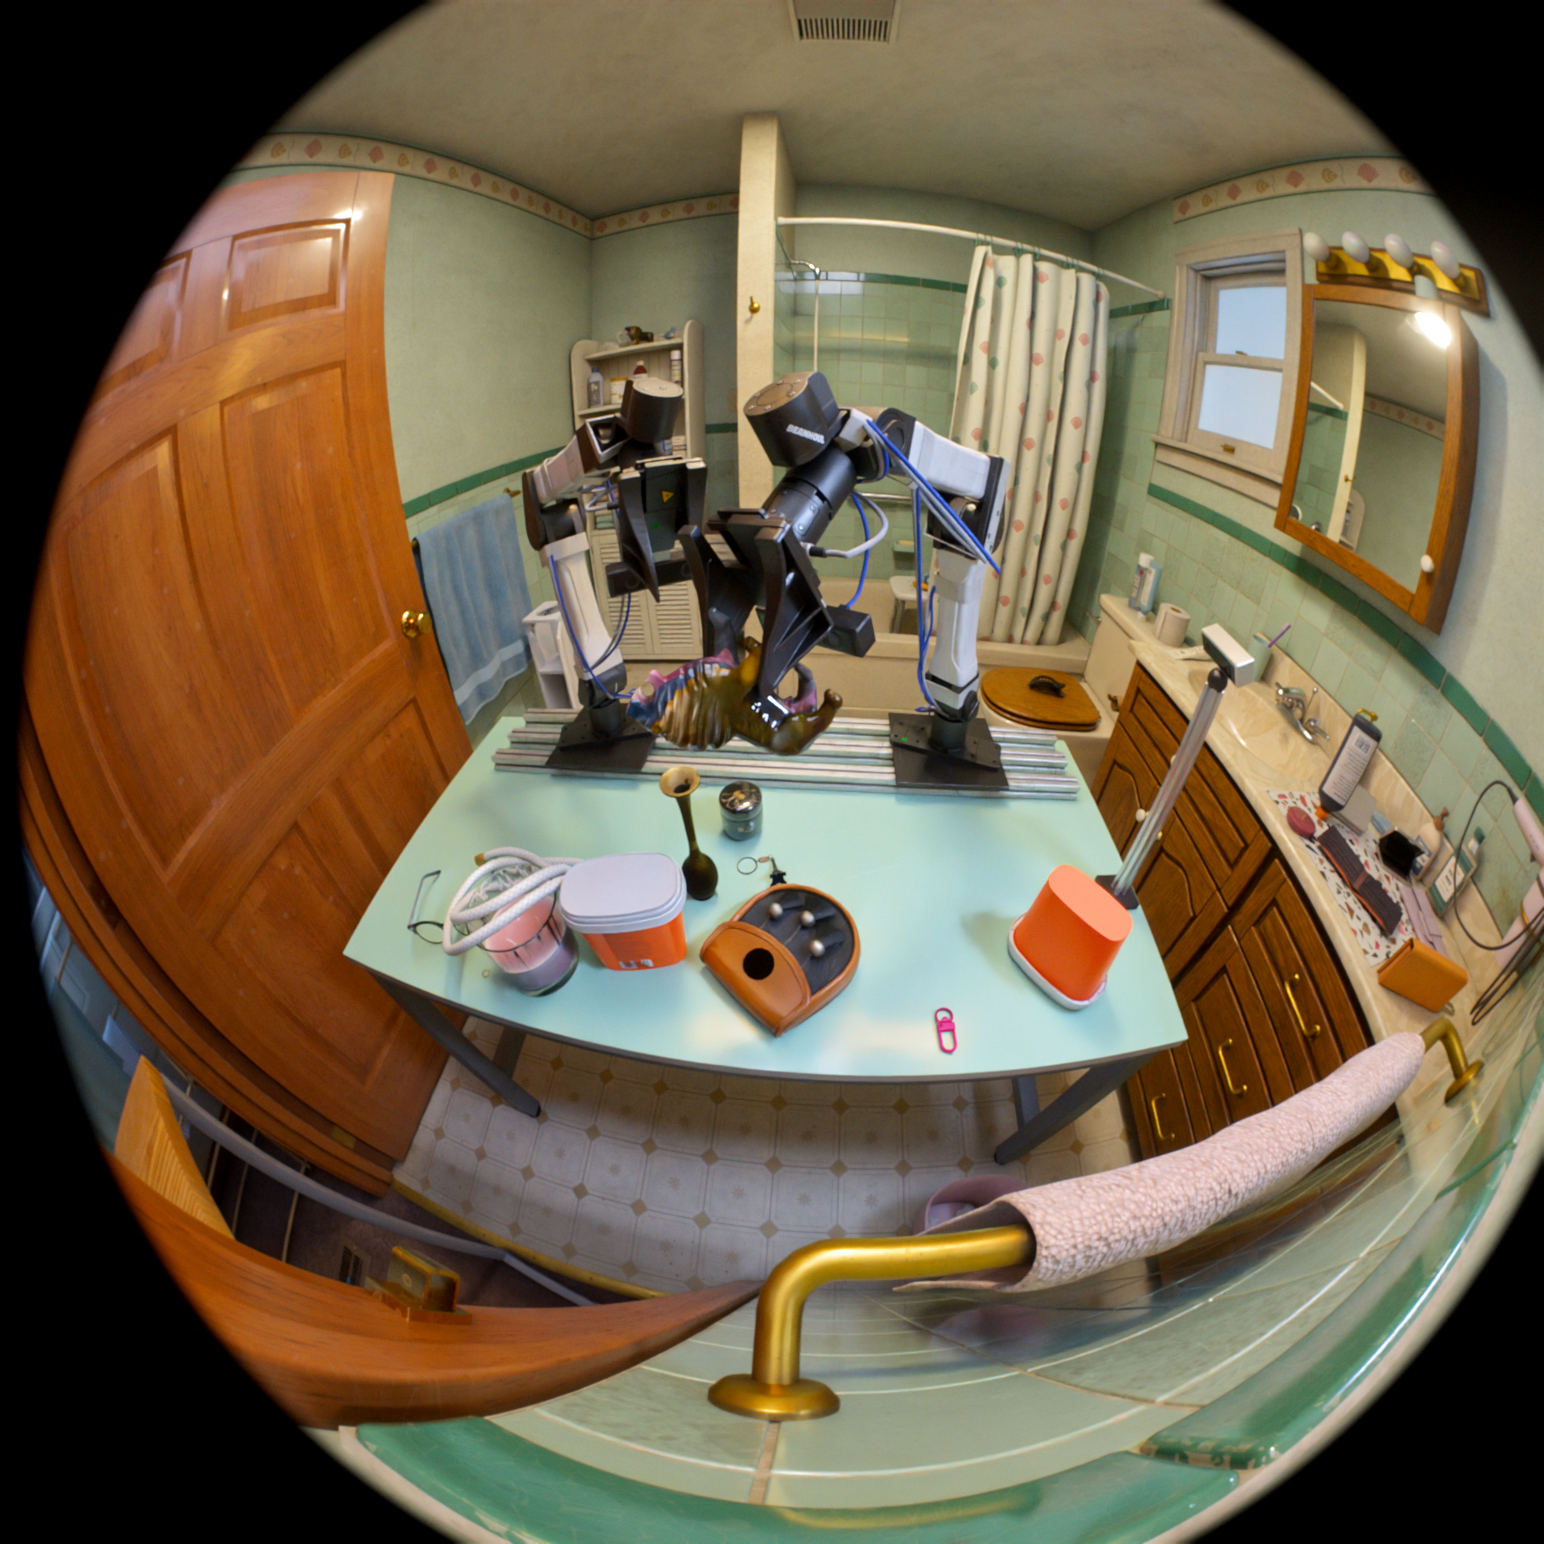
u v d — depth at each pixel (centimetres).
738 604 43.0
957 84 57.4
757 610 48.4
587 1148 91.8
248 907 45.4
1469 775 35.1
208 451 22.9
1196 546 131.2
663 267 168.7
